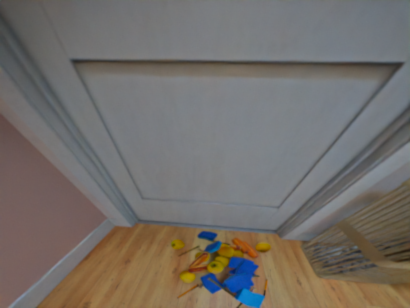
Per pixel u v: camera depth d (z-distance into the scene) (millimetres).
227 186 524
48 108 319
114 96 319
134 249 636
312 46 229
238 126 348
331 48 229
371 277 467
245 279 448
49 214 447
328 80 266
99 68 282
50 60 272
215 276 509
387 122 306
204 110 326
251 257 618
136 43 244
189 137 382
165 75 281
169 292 490
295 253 641
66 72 285
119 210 633
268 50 237
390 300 487
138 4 211
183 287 505
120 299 468
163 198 621
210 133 368
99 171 482
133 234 713
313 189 487
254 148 391
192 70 272
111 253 616
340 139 344
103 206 617
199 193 571
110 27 232
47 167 422
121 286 502
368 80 262
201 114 333
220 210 644
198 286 509
